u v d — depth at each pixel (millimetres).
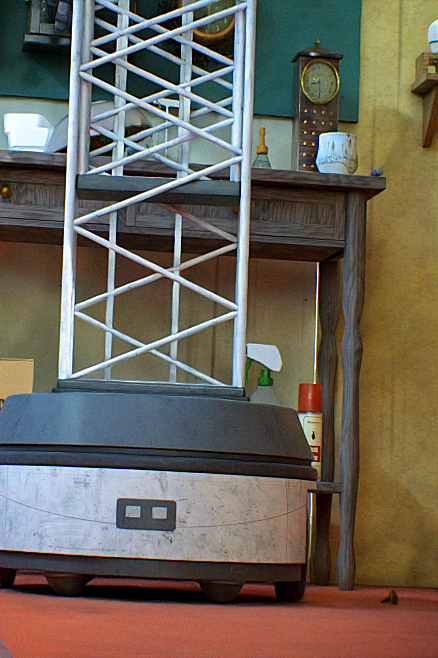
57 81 4162
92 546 2973
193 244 3972
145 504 2965
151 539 2961
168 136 4200
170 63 4201
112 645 2009
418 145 4280
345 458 3866
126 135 3933
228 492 2999
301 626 2519
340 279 4229
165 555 2960
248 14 3181
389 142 4271
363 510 4192
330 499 4095
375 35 4288
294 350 4200
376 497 4199
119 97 3283
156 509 2963
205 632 2298
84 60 3190
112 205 3156
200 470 2982
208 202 3243
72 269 3260
